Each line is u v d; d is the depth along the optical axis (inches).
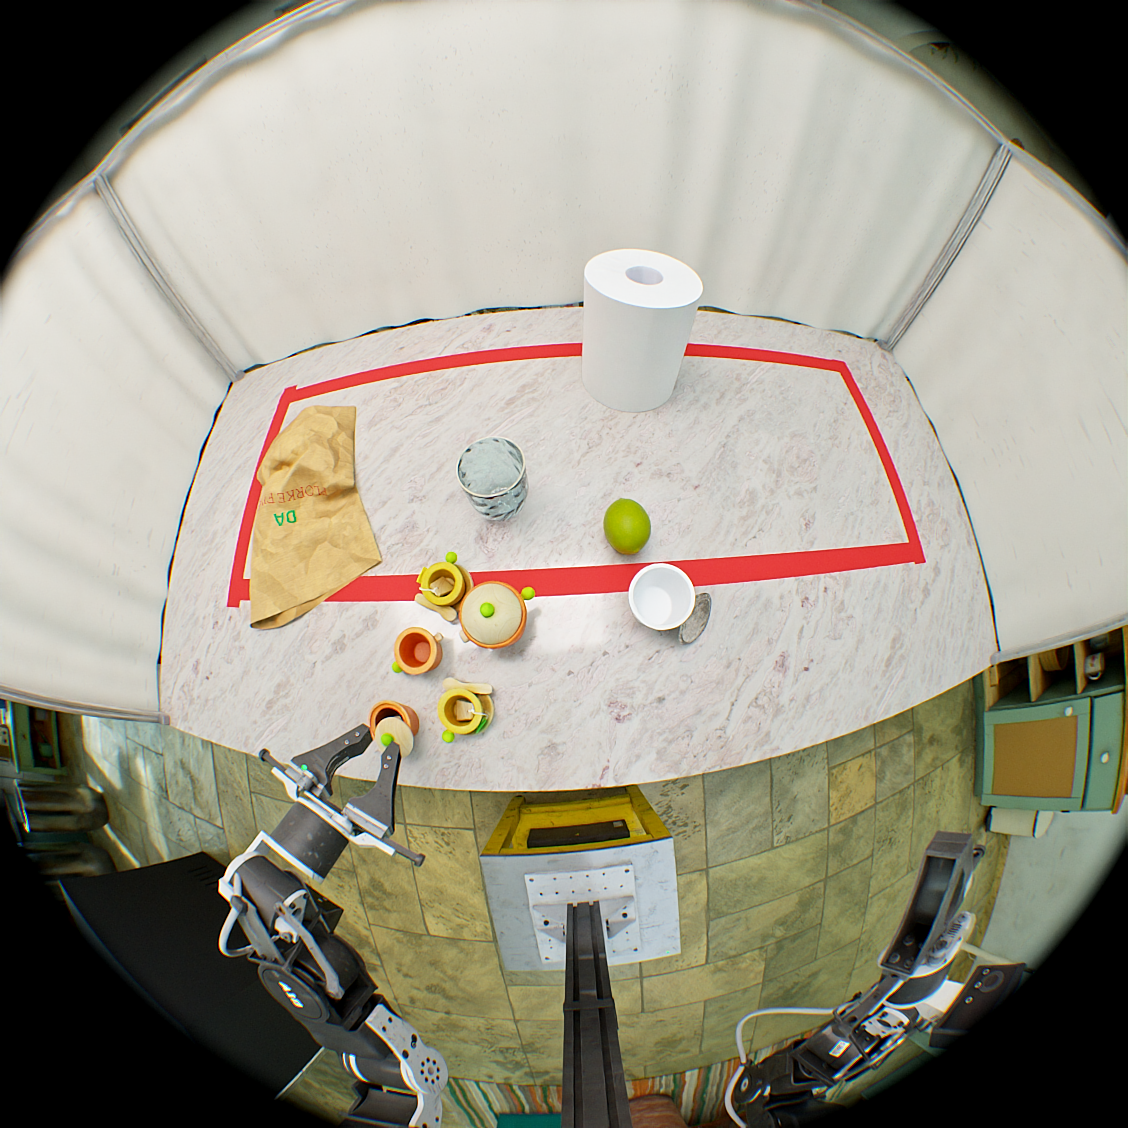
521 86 10.40
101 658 11.25
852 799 37.24
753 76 8.48
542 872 21.73
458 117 11.93
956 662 17.17
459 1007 25.63
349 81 7.39
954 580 19.20
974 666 16.91
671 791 39.64
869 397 24.58
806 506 20.98
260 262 17.02
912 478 22.00
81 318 6.80
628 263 17.00
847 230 17.47
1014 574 16.19
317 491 19.91
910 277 19.66
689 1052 20.26
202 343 20.17
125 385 13.11
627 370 19.71
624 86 10.59
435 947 30.42
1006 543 17.00
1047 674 26.54
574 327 25.85
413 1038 4.30
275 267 18.01
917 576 19.37
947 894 2.76
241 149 8.15
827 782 38.61
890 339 25.99
